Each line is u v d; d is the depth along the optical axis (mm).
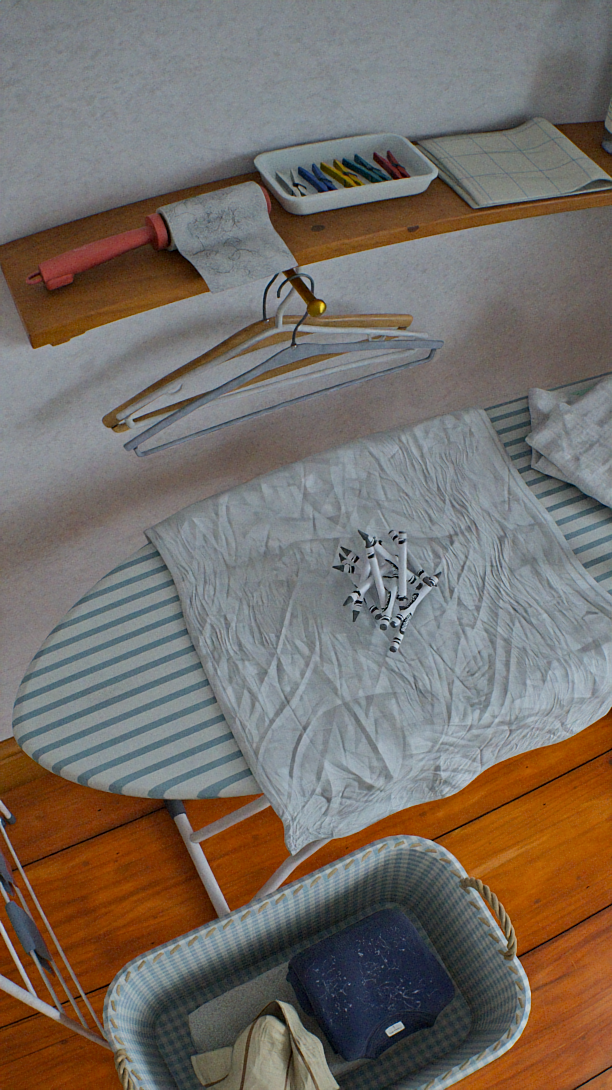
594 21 894
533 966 1704
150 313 1045
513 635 1032
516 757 1907
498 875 1788
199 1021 1118
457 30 852
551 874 1793
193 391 1193
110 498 1293
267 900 1099
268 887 1638
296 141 917
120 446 1215
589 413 1191
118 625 1018
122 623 1019
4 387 1029
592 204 959
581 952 1719
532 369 1491
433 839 1824
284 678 994
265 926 1144
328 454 1134
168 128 832
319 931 1268
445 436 1163
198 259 810
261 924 1131
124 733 958
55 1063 1571
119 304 810
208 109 832
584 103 1016
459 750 1034
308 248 858
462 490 1125
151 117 811
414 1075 1135
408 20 820
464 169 928
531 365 1480
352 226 880
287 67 823
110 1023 1018
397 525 1094
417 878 1209
